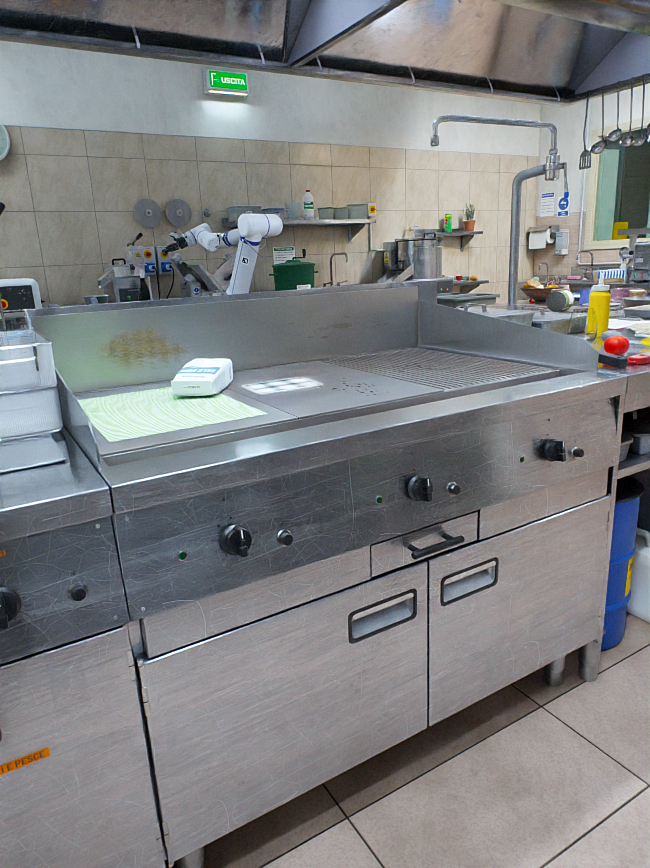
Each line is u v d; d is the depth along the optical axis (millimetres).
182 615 991
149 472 923
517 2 2350
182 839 1087
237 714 1089
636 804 1353
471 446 1264
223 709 1071
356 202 5542
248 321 1755
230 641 1048
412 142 5715
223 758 1095
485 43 3390
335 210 5452
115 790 996
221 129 4798
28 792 921
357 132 5404
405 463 1181
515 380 1513
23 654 863
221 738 1083
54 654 895
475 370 1625
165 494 916
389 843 1290
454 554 1290
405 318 2040
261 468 991
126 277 4187
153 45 2749
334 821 1347
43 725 910
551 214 6540
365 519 1141
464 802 1378
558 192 6428
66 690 916
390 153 5611
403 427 1126
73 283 4487
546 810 1349
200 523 982
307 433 1090
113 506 883
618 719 1598
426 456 1206
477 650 1400
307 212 5131
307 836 1315
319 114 5186
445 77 3533
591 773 1438
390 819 1345
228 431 1151
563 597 1530
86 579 900
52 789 939
